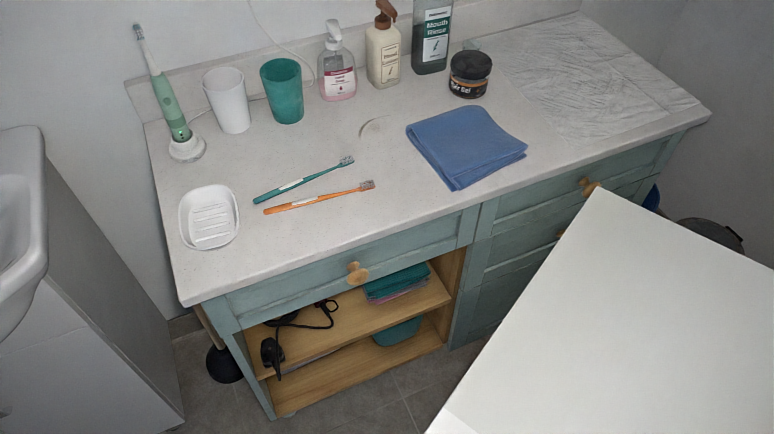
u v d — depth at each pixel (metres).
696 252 0.740
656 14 1.386
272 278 0.807
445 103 0.998
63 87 0.878
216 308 0.803
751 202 1.414
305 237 0.792
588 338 0.655
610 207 0.794
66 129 0.935
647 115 0.972
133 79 0.911
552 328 0.664
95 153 0.994
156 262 1.283
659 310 0.680
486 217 0.946
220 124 0.930
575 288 0.702
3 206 0.812
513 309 0.682
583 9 1.258
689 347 0.647
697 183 1.560
